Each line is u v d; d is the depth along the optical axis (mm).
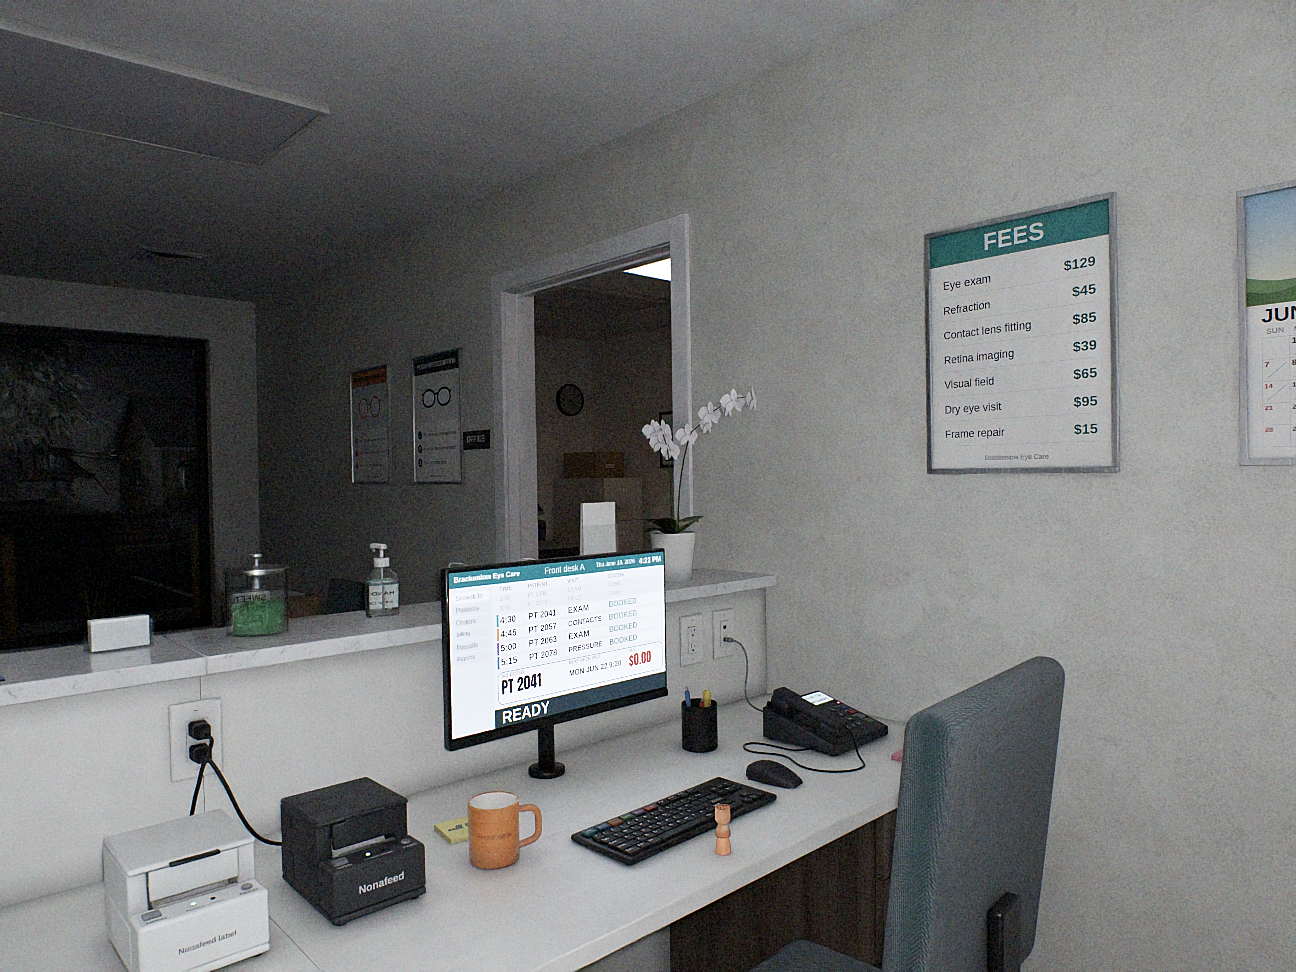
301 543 4865
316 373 4655
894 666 2111
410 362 3875
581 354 7094
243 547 5296
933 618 2032
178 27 2058
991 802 1109
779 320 2346
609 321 6257
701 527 2579
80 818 1297
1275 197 1512
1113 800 1744
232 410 5252
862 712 2181
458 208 3540
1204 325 1607
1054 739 1275
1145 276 1679
